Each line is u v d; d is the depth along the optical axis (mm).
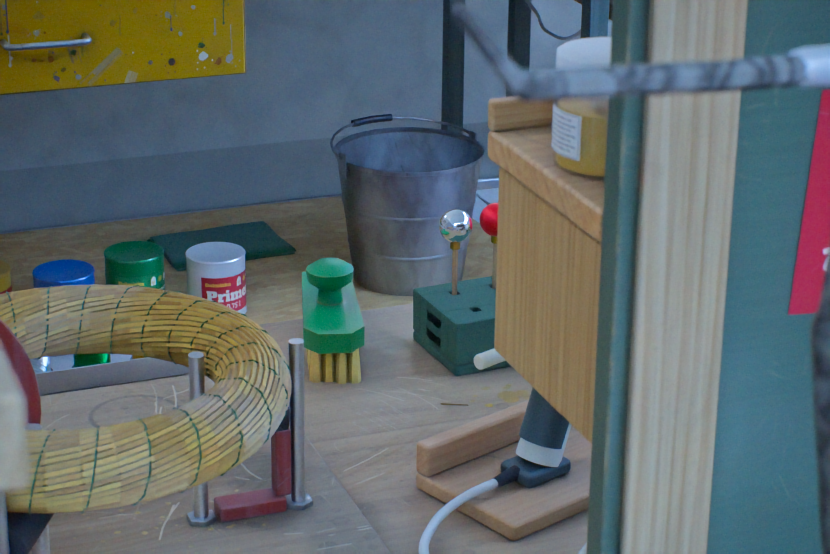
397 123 4053
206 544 1343
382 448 1519
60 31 2812
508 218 1070
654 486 987
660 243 936
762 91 935
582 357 998
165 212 3938
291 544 1344
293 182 4019
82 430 1188
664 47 899
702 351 968
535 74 459
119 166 3868
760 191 955
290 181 4015
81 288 1407
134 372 1628
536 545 1377
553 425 1425
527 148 1043
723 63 505
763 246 968
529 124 1076
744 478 1016
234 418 1308
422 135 3490
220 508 1369
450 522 1407
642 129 919
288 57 3916
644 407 967
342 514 1386
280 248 3557
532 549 1371
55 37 2813
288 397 1291
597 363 974
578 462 1469
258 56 3892
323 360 1632
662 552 1004
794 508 1035
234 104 3911
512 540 1381
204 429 1207
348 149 3434
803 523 1041
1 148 3765
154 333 1385
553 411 1423
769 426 1009
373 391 1618
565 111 996
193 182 3938
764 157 949
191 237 3601
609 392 966
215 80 3879
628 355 961
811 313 993
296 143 3990
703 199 936
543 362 1048
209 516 1373
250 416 1236
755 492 1022
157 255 3233
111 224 3695
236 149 3946
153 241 3581
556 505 1404
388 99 4027
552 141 1013
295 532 1360
